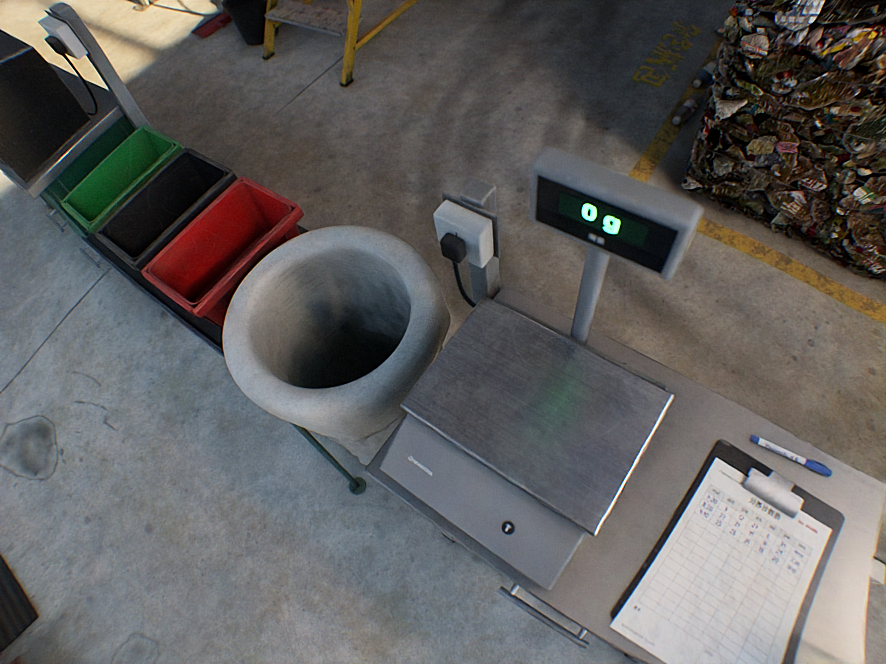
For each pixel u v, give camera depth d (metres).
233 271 1.166
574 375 0.762
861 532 0.682
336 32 2.568
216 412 1.874
